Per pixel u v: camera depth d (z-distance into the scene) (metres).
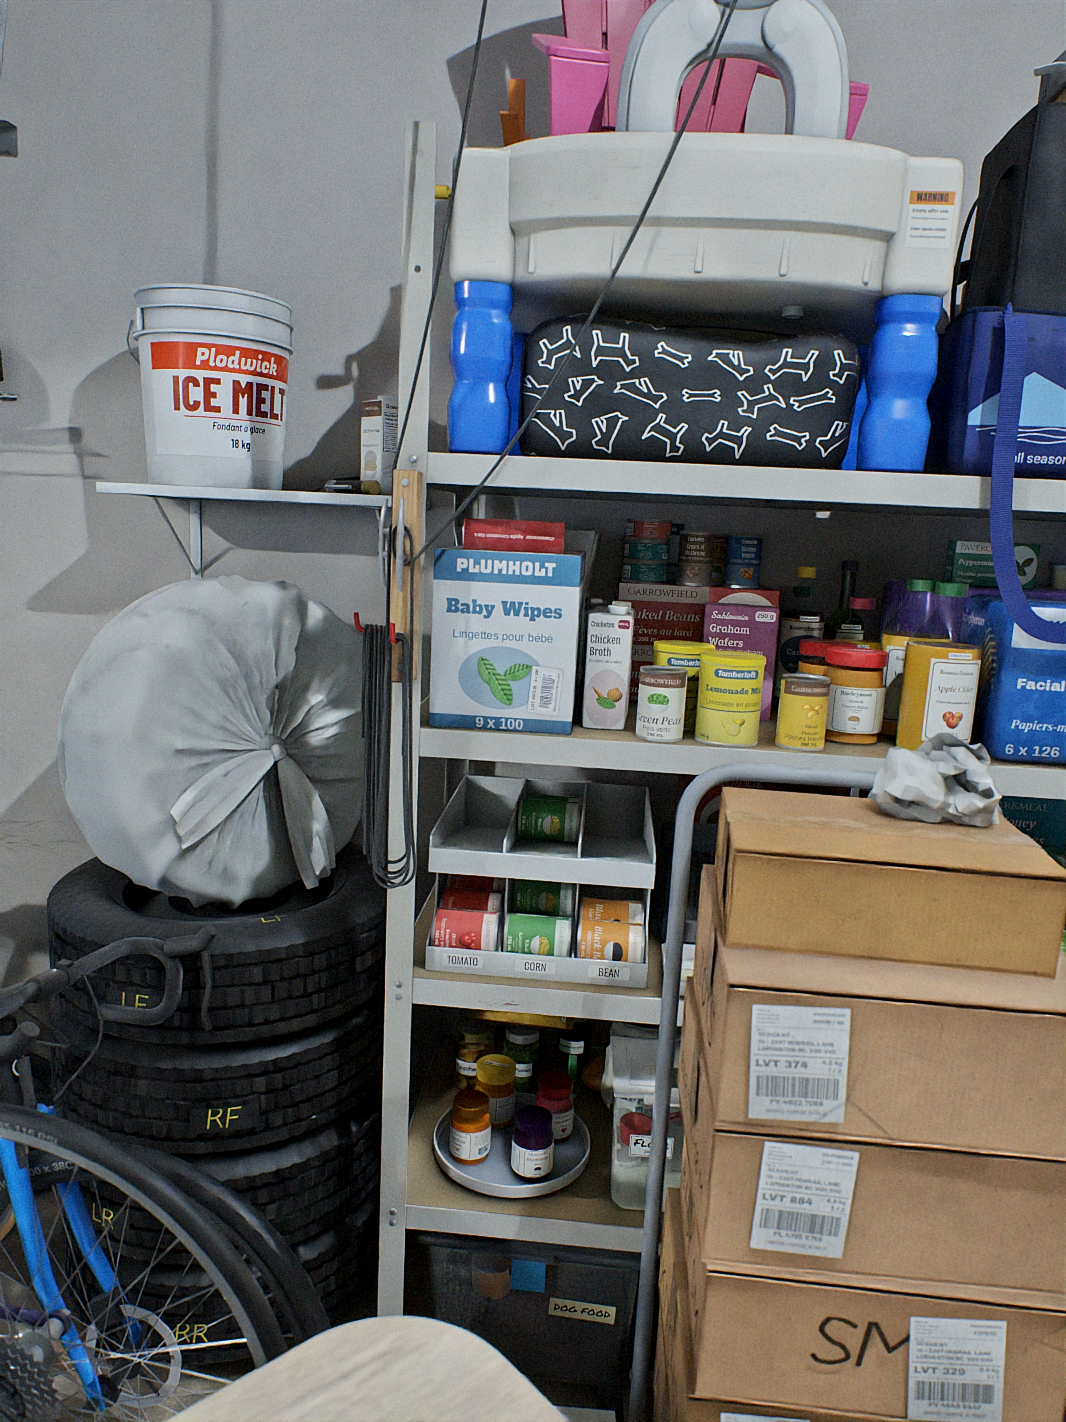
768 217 1.380
